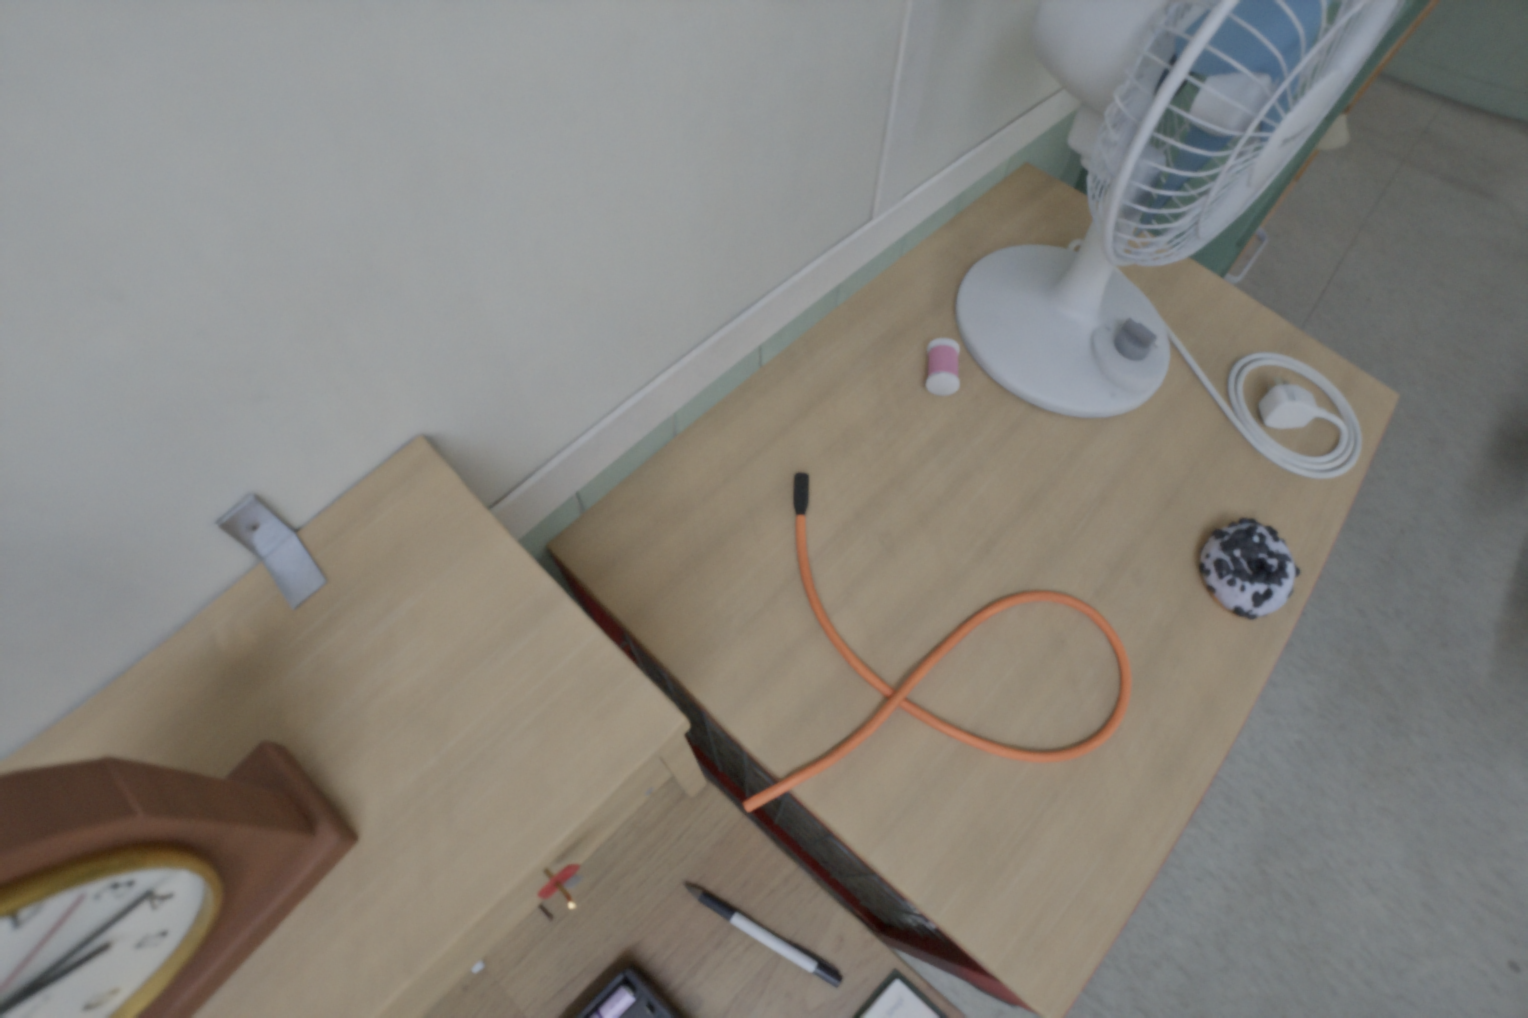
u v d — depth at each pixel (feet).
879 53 1.493
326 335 0.945
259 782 0.853
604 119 1.081
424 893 0.850
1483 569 5.432
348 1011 0.775
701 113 1.232
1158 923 4.149
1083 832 1.443
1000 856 1.421
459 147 0.921
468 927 0.834
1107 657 1.639
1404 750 4.677
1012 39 1.895
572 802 0.919
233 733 0.938
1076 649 1.649
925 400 1.996
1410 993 3.938
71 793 0.536
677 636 1.654
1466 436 6.152
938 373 1.935
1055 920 1.354
